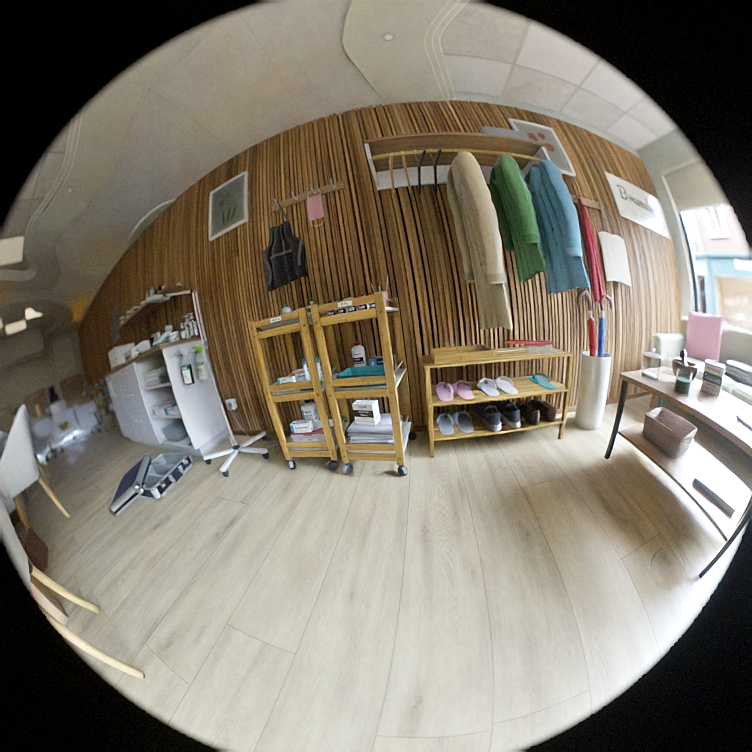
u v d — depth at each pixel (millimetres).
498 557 515
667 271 638
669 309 743
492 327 950
